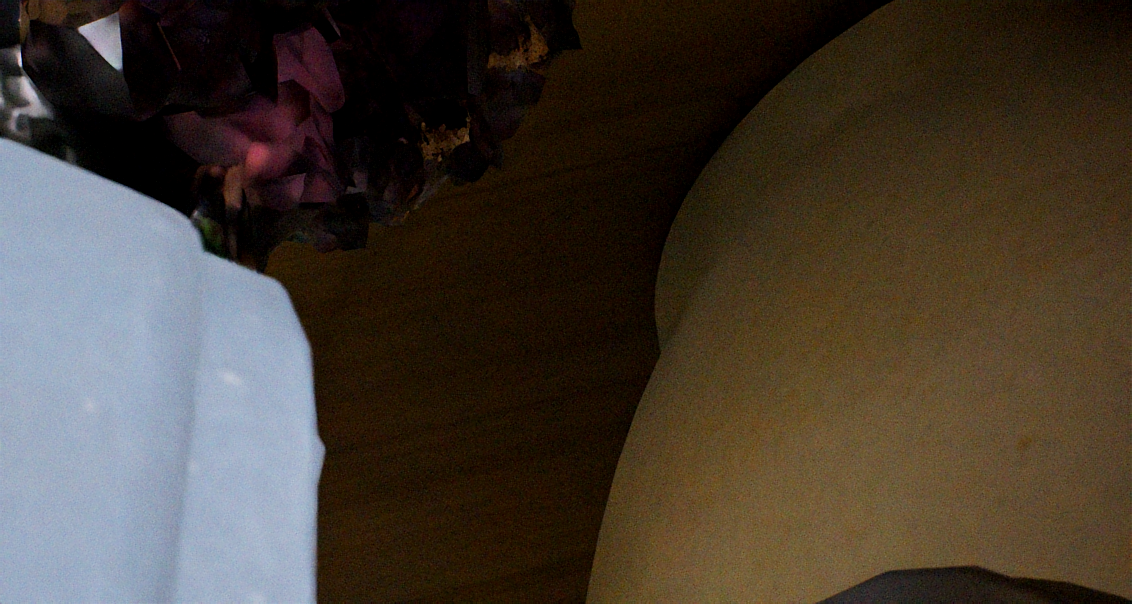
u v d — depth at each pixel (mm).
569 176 194
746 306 157
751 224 174
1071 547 114
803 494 133
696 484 147
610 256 208
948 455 124
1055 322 125
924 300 136
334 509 236
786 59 188
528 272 206
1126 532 112
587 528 258
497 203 195
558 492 247
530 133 187
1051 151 140
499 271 205
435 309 207
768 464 139
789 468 136
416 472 234
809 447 135
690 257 192
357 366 212
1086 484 116
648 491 157
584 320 216
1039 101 148
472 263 202
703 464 148
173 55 93
